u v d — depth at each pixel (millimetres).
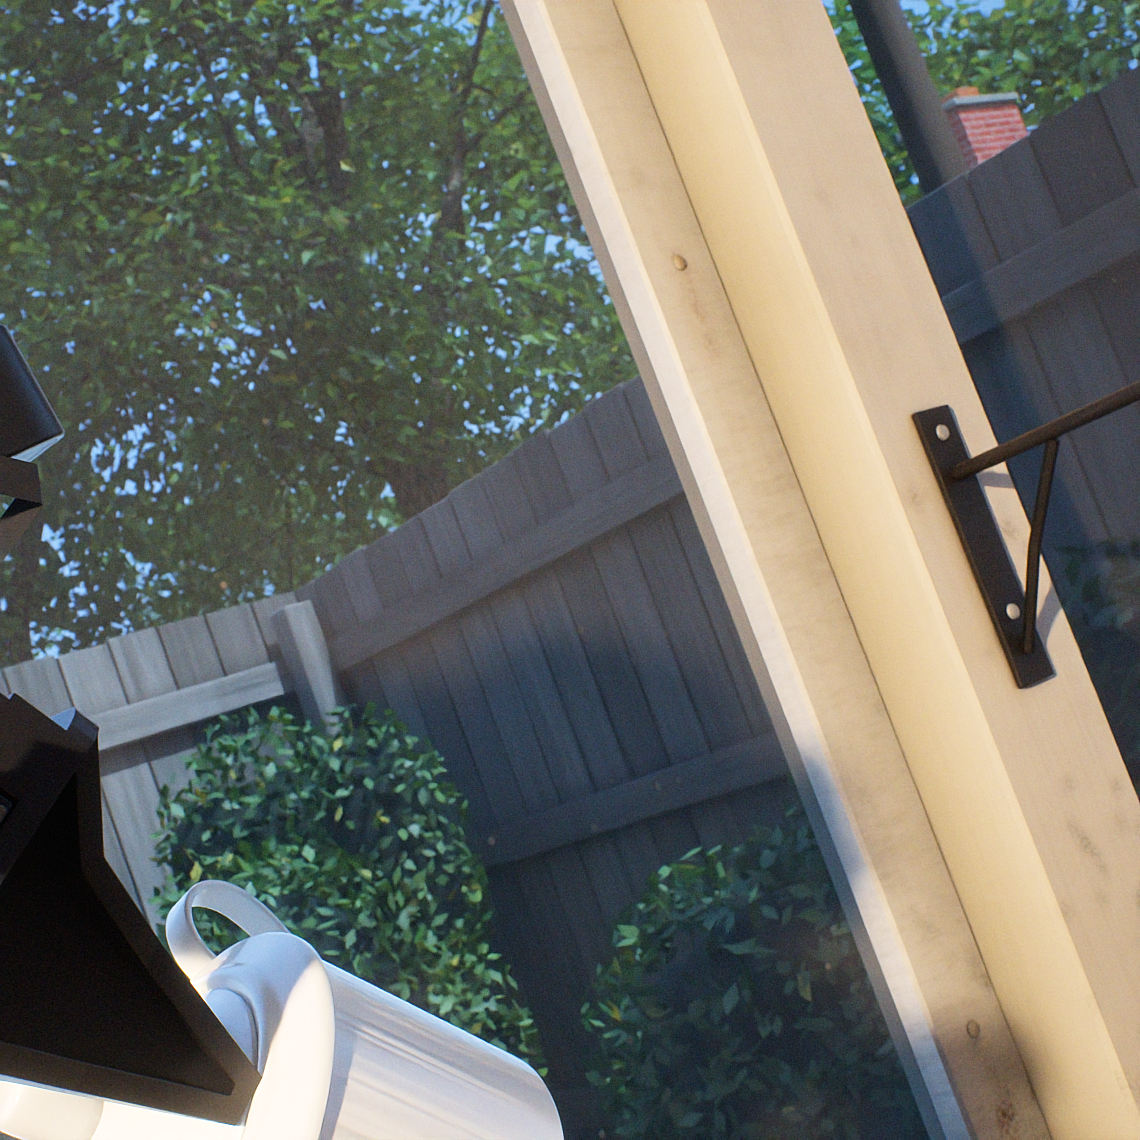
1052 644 909
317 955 377
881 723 899
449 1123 367
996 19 1204
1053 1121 883
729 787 885
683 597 3883
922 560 872
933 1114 900
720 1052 837
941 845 898
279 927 441
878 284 912
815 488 909
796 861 896
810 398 899
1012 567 908
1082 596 1082
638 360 984
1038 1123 882
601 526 3970
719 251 923
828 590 905
